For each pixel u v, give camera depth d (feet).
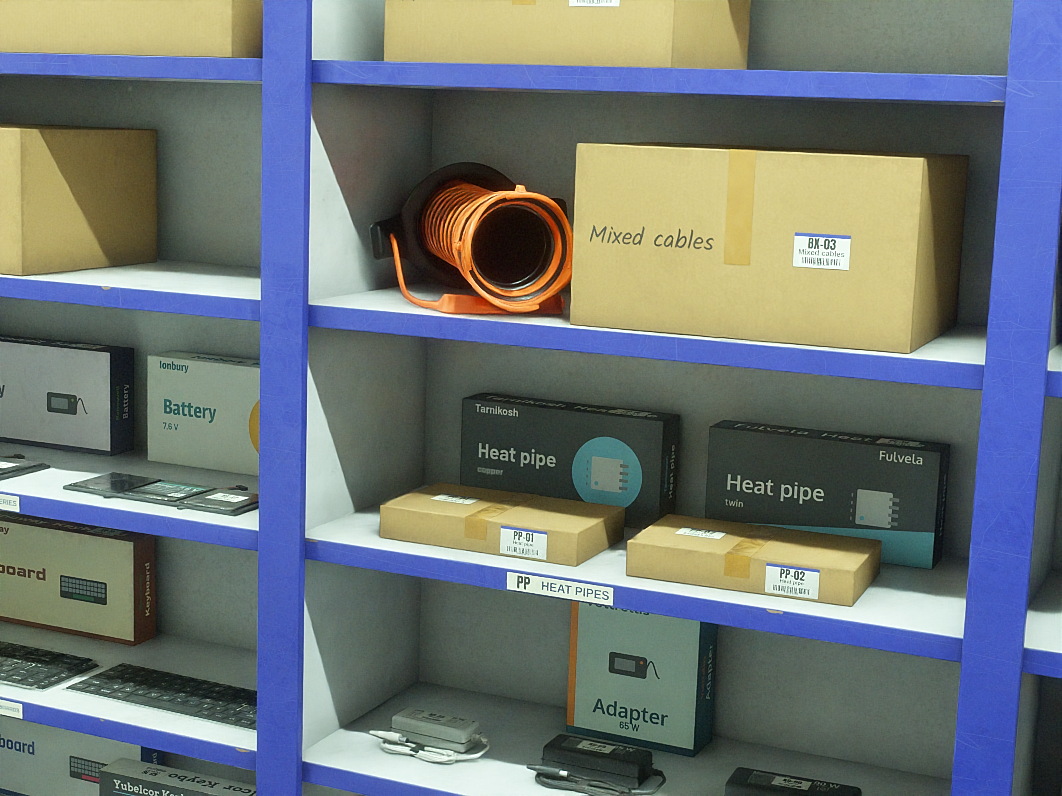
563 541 5.542
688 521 5.721
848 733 6.089
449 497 5.944
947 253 5.366
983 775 4.903
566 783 5.749
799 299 5.050
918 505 5.646
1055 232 4.620
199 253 6.943
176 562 7.201
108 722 6.251
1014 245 4.668
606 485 6.106
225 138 6.819
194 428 6.815
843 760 6.103
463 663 6.697
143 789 6.611
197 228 6.931
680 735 6.084
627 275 5.251
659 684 6.092
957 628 5.013
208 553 7.127
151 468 6.790
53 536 7.184
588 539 5.610
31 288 6.126
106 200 6.587
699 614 5.241
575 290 5.325
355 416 6.121
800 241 5.023
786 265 5.051
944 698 5.929
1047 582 5.552
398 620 6.581
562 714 6.470
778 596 5.273
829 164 4.960
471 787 5.747
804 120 5.857
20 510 6.286
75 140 6.393
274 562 5.805
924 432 5.833
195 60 5.714
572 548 5.532
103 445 6.985
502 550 5.636
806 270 5.029
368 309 5.578
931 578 5.552
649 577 5.425
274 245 5.635
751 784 5.589
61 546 7.173
